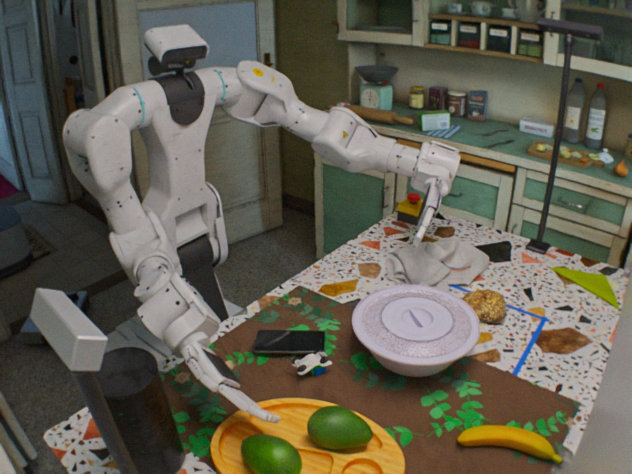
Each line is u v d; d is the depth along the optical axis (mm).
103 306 2315
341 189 2259
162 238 1022
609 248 1486
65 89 3277
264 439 634
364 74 2070
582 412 721
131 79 2123
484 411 752
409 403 782
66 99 3539
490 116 2114
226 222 2801
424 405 776
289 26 2740
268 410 758
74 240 2980
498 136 1852
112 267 2664
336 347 922
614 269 1133
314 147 1245
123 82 2115
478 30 1949
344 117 1221
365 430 667
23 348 1986
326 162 2249
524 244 1272
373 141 1220
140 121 970
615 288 1054
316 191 2366
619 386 463
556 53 1525
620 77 1392
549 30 1001
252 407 646
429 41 1902
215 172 2634
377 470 650
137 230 1036
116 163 928
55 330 314
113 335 1529
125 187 993
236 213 2824
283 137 3139
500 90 2029
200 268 1295
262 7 2415
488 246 1268
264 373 859
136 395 551
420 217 1019
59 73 3153
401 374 825
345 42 2526
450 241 1210
